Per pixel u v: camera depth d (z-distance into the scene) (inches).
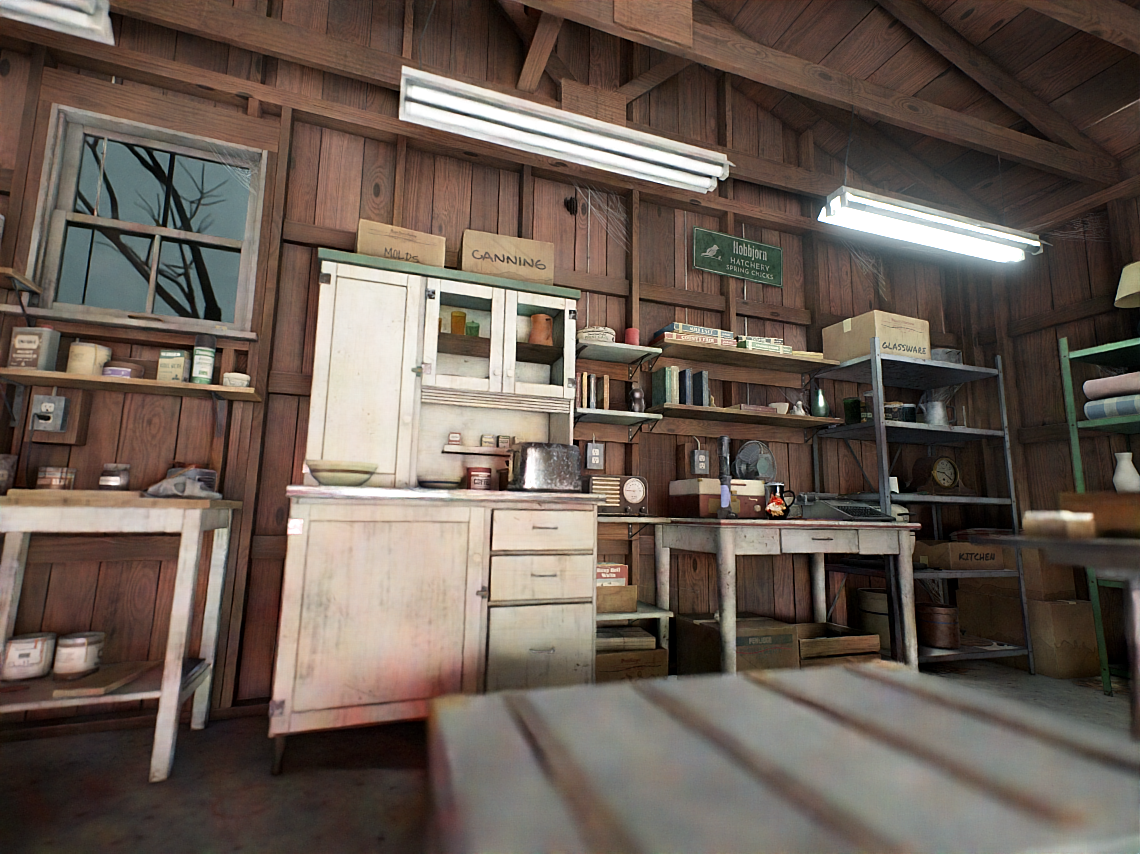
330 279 85.07
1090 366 128.42
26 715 79.94
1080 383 129.92
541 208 117.15
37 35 87.89
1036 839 19.05
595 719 28.59
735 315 126.06
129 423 87.85
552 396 94.84
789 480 129.50
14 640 70.77
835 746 25.97
